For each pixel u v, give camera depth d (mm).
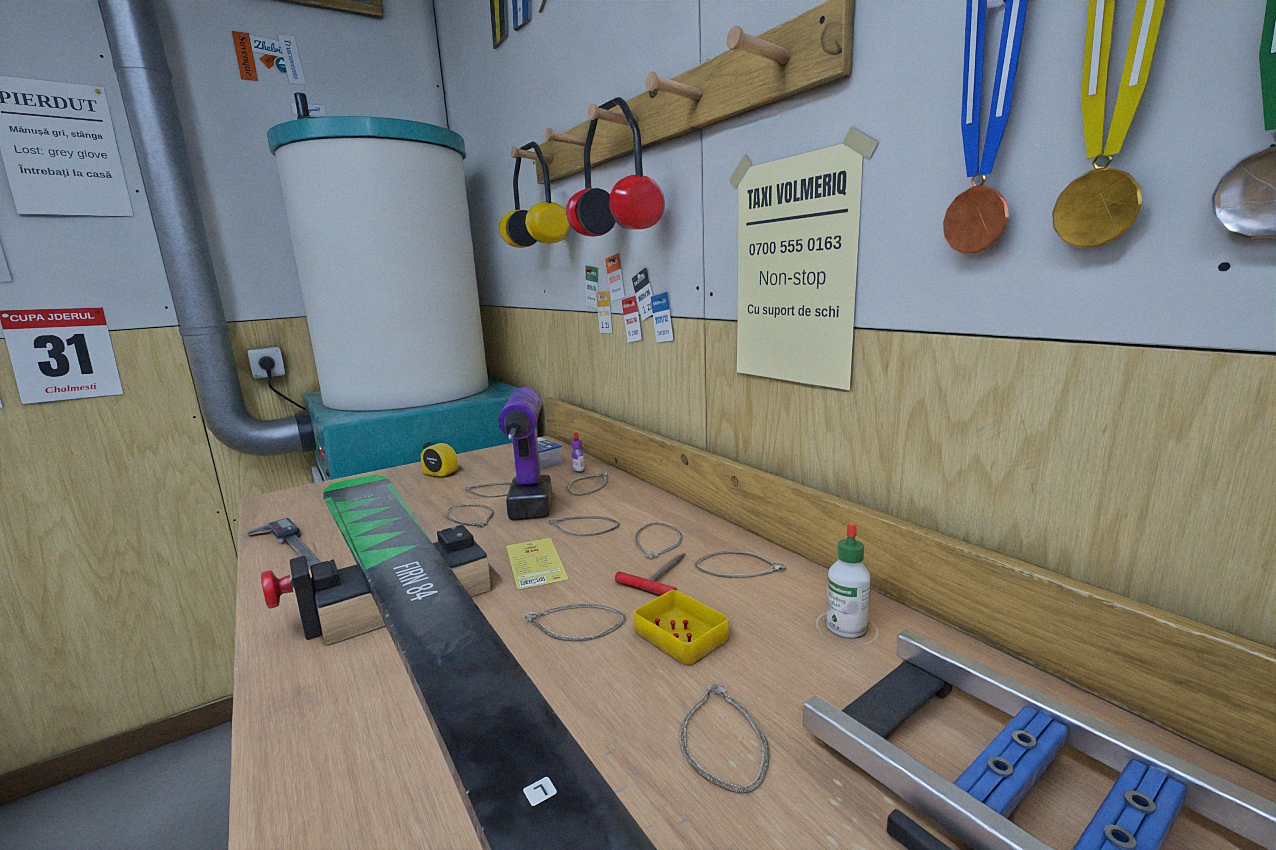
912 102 621
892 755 434
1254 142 422
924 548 661
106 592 1602
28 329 1420
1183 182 457
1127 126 464
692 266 973
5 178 1353
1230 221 425
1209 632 468
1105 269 509
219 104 1535
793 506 822
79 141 1405
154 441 1596
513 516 992
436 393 1481
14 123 1341
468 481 1203
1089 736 449
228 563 1748
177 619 1705
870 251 694
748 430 930
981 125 570
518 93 1395
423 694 482
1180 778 407
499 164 1565
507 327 1733
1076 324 534
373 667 633
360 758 512
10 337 1405
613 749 508
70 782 1625
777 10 742
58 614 1556
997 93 536
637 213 923
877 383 719
